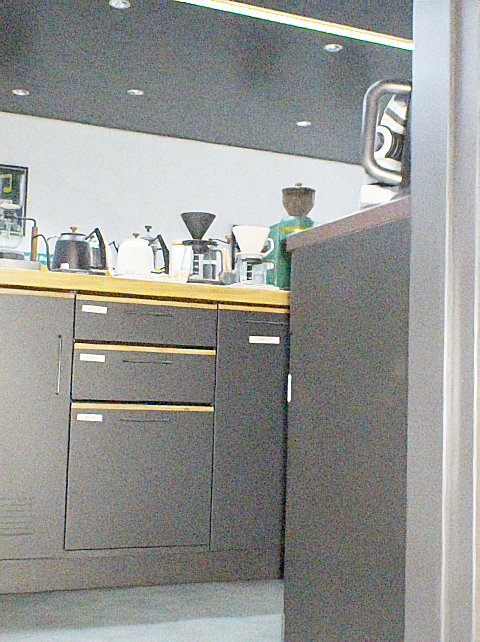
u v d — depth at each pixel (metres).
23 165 6.125
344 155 6.921
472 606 1.005
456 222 1.073
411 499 1.122
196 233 2.911
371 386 1.326
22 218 3.020
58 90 5.625
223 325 2.809
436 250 1.106
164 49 4.906
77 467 2.599
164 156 6.537
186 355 2.754
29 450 2.548
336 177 7.101
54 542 2.560
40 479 2.555
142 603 2.493
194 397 2.756
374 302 1.332
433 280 1.108
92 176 6.313
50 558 2.570
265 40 4.741
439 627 1.040
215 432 2.776
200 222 2.896
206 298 2.764
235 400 2.809
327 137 6.459
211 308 2.797
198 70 5.207
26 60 5.130
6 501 2.514
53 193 6.195
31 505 2.540
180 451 2.727
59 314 2.607
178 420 2.731
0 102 5.893
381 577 1.272
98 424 2.632
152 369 2.708
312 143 6.622
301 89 5.475
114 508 2.635
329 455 1.425
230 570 2.839
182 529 2.714
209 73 5.250
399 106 2.053
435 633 1.062
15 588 2.575
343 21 4.474
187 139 6.609
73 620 2.285
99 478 2.623
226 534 2.769
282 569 2.911
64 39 4.808
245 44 4.803
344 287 1.414
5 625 2.216
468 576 1.014
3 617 2.294
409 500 1.126
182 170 6.585
